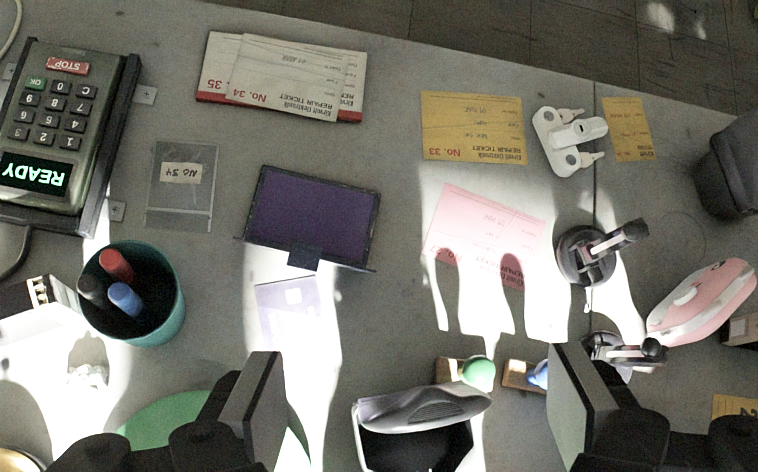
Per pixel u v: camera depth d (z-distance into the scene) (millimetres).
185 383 540
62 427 509
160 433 514
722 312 548
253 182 610
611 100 711
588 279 621
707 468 109
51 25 626
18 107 554
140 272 555
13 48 611
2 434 496
